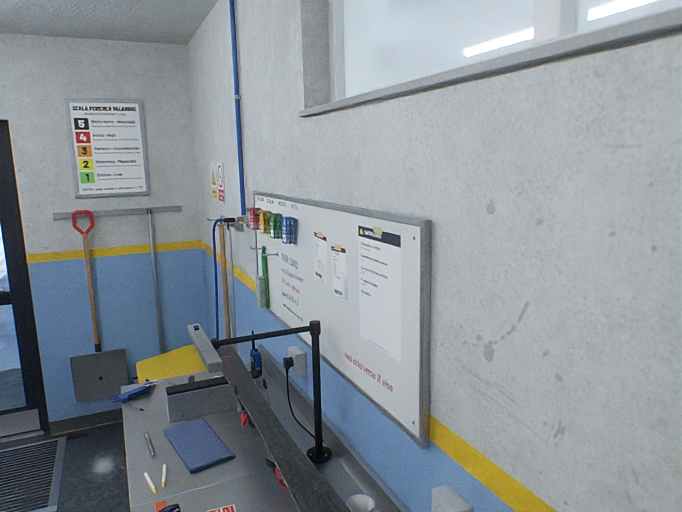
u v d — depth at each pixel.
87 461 3.219
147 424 1.846
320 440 1.604
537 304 0.807
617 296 0.677
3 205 3.298
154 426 1.831
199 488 1.478
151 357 3.526
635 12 0.743
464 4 1.076
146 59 3.412
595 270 0.704
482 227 0.908
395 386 1.224
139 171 3.496
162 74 3.466
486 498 0.972
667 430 0.631
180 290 3.739
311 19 1.599
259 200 2.153
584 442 0.749
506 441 0.904
